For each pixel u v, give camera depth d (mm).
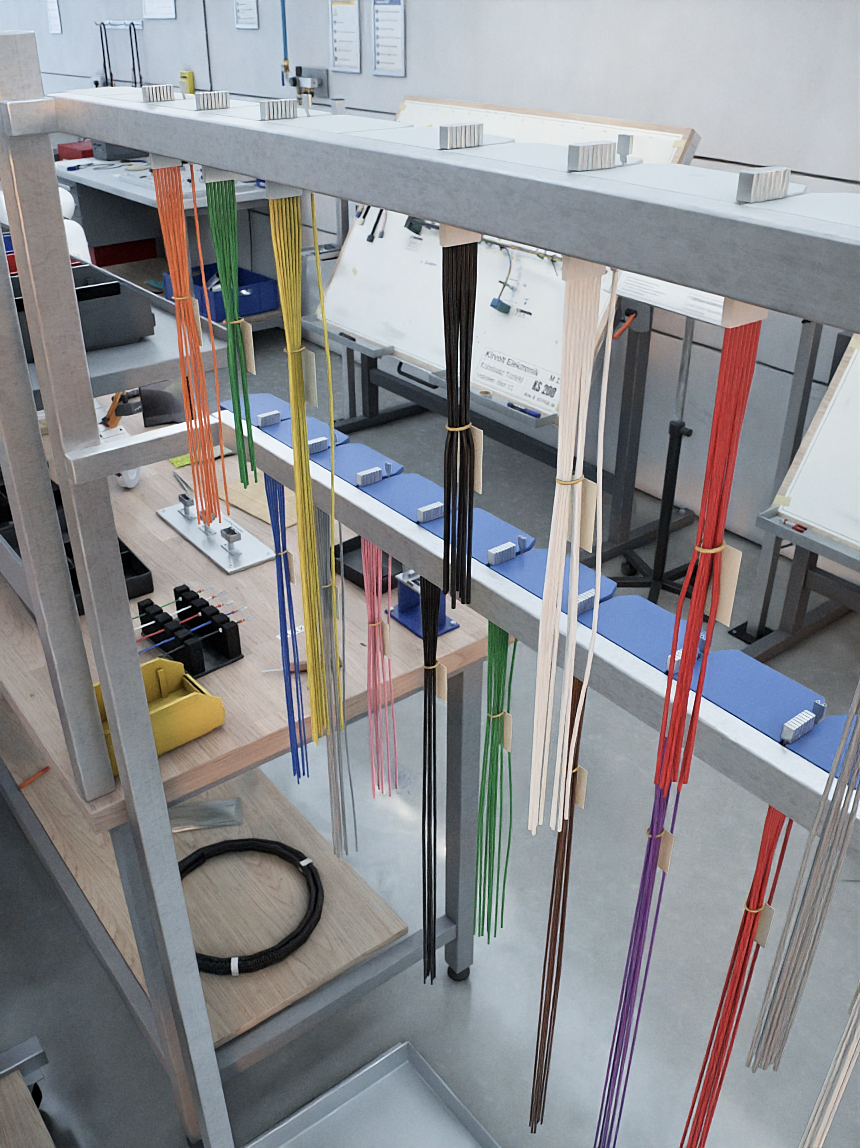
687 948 2127
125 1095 1835
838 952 2110
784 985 495
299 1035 1793
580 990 2039
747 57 3083
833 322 331
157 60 6204
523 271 3431
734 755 600
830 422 2587
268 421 1026
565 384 484
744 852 2366
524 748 2699
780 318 3297
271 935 1918
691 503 3869
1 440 1019
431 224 3699
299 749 2698
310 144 542
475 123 495
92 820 1254
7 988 2036
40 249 883
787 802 577
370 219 4067
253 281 5752
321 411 4839
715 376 3587
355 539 1814
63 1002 2009
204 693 1410
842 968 2074
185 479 2097
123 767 1191
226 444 1048
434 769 992
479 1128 1691
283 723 1402
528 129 3525
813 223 337
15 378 994
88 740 1226
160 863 1273
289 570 1125
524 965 2094
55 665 1156
